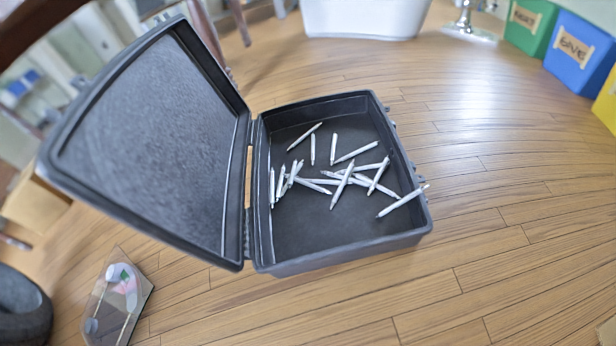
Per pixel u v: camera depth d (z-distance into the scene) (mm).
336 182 502
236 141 437
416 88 657
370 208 495
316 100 518
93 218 493
